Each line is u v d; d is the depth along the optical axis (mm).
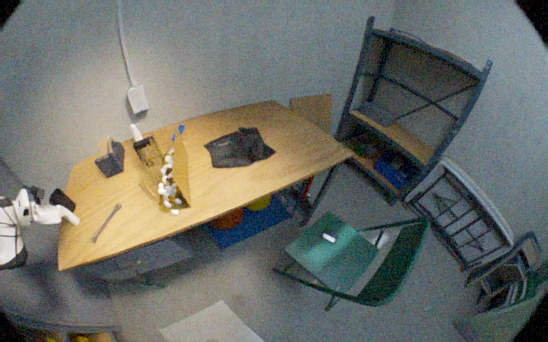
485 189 726
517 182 399
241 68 755
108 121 564
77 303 331
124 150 611
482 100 565
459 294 614
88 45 285
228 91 819
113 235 360
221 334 651
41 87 228
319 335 665
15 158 235
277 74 882
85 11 162
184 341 568
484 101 552
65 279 369
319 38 798
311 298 866
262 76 848
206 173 556
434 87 909
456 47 534
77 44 246
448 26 467
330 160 630
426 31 665
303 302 847
